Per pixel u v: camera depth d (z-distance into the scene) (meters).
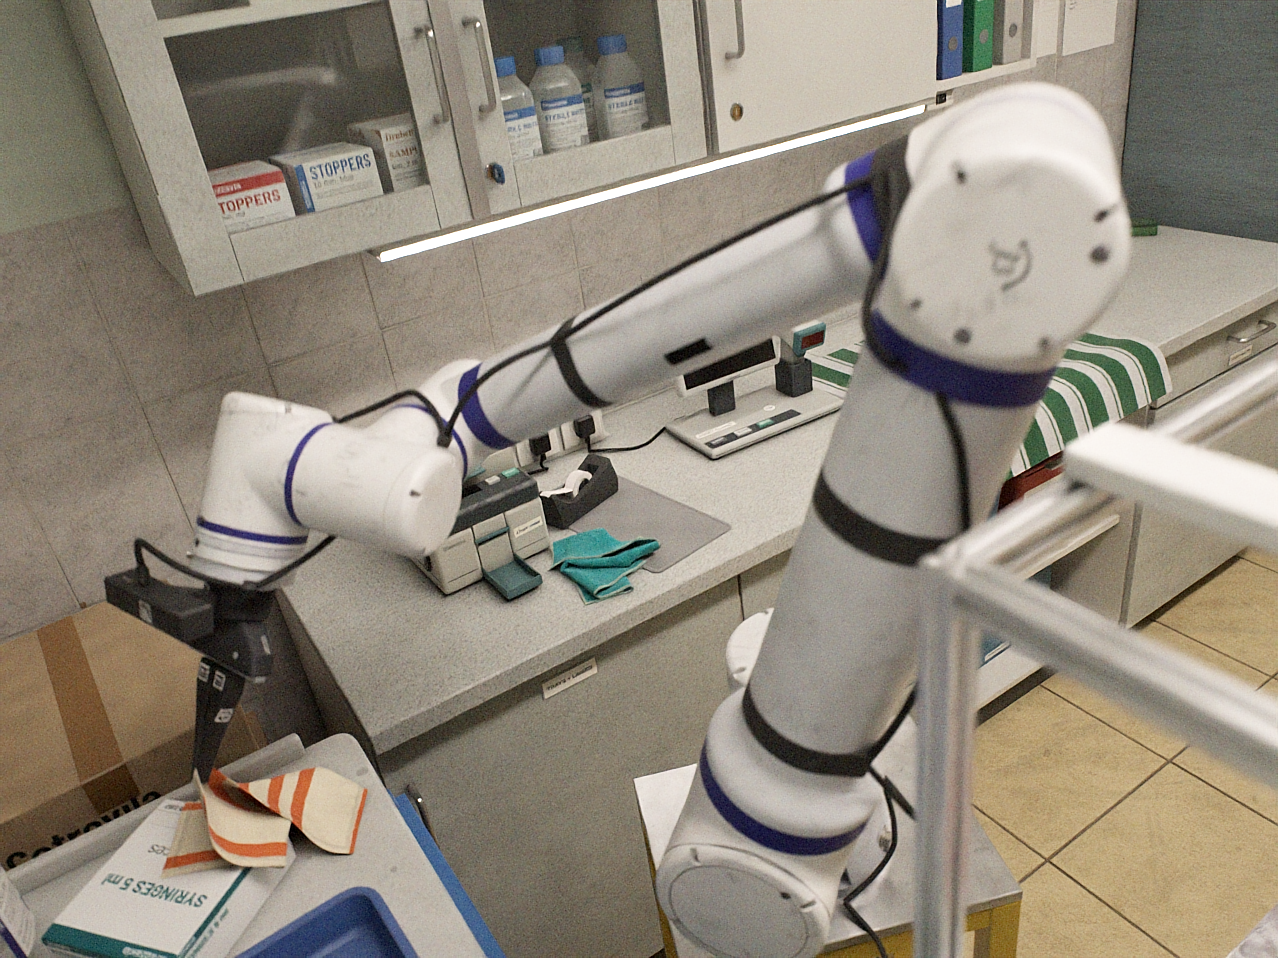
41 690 1.299
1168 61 2.460
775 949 0.849
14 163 1.327
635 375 0.823
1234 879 1.857
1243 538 0.392
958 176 0.506
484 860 1.460
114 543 1.574
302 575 1.586
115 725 1.213
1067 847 1.973
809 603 0.693
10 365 1.408
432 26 1.233
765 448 1.758
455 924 0.883
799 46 1.547
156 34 1.076
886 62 1.654
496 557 1.495
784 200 2.077
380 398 1.737
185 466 1.593
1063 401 1.779
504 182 1.328
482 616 1.416
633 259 1.924
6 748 1.201
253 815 0.949
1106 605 2.387
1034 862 1.954
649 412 1.962
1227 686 0.326
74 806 1.130
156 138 1.111
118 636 1.394
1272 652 2.377
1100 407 1.814
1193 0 2.356
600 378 0.833
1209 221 2.521
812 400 1.858
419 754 1.324
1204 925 1.784
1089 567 2.389
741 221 2.037
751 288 0.744
